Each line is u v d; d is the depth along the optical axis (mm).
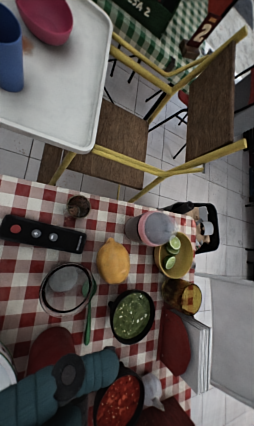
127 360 389
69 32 331
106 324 373
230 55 383
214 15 506
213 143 380
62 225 349
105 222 395
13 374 203
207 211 971
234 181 2019
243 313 611
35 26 305
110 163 594
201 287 1572
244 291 613
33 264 318
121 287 399
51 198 344
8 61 252
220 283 661
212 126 391
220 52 416
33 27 308
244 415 1683
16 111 311
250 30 2608
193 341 364
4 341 288
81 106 373
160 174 453
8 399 68
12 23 248
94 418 288
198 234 953
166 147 1528
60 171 511
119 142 620
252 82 1024
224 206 1870
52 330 311
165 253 467
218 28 2159
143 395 334
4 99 304
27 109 320
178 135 1621
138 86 1440
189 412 459
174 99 1645
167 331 424
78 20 390
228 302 642
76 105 367
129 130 647
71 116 360
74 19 385
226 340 631
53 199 346
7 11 238
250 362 582
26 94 322
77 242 343
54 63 353
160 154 1483
